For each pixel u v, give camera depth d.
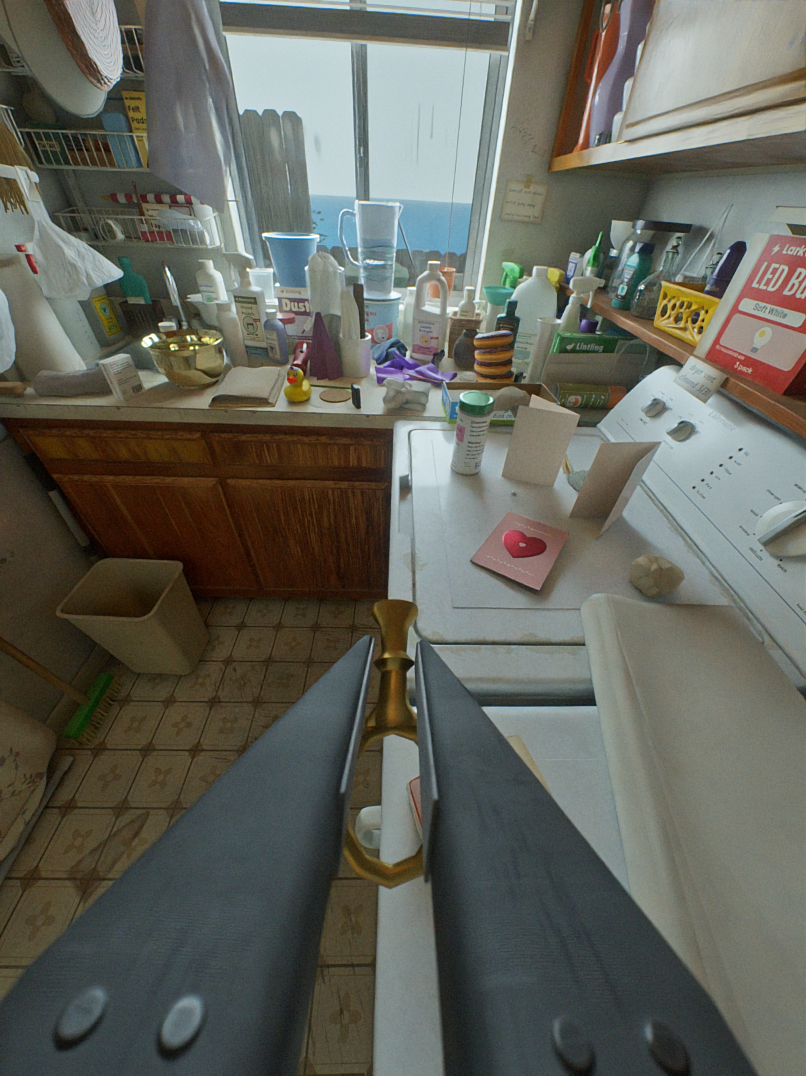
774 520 0.524
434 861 0.073
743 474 0.593
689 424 0.700
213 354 0.969
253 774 0.077
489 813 0.073
